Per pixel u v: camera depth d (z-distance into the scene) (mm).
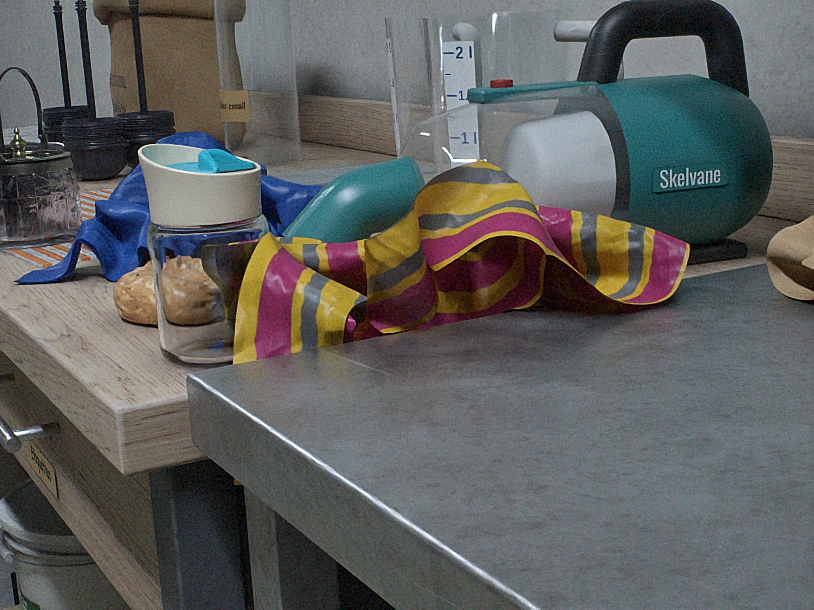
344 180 844
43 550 1655
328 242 831
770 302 711
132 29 1614
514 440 509
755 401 542
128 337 786
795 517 421
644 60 1238
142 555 772
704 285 760
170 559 709
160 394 664
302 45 1936
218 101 1784
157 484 708
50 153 1156
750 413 527
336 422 543
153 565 752
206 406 607
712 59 923
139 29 1613
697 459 478
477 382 589
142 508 754
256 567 647
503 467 480
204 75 1774
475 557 404
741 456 479
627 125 854
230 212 686
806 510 426
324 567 638
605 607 366
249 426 558
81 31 1539
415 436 520
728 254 918
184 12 1742
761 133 893
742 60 921
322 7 1854
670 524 421
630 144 850
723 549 400
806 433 500
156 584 753
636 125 856
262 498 558
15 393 1072
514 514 436
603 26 883
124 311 814
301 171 1536
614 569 390
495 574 391
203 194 678
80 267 1019
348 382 600
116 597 1667
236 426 573
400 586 445
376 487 467
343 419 546
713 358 608
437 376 602
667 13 892
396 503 451
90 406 693
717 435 503
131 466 654
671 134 861
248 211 695
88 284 952
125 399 658
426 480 471
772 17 1082
